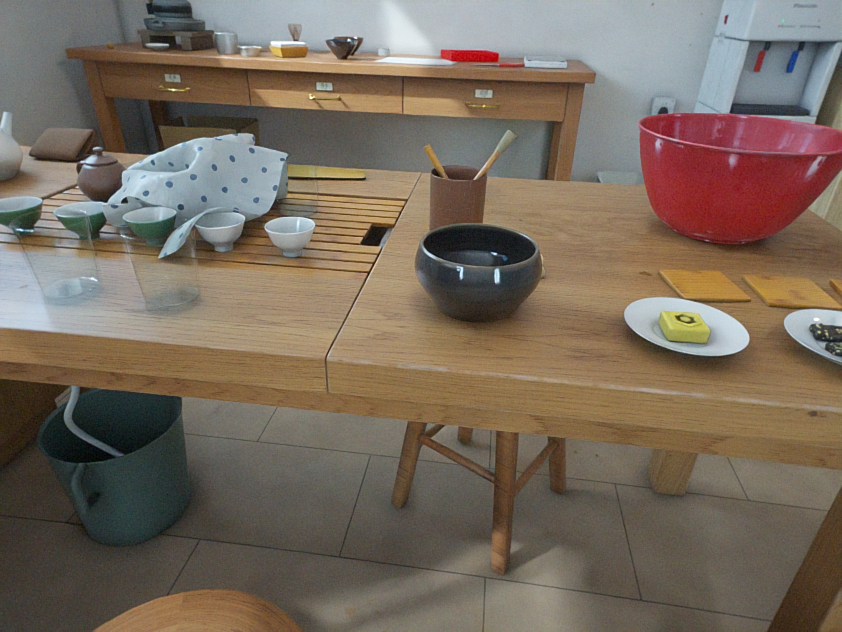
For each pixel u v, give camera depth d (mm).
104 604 1064
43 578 1110
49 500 1276
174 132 2416
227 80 2204
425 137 2648
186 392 685
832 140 831
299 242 748
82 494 1019
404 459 1216
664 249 817
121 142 2424
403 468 1226
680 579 1136
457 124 2600
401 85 2123
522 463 1405
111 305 632
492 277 564
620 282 716
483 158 2657
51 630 1022
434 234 656
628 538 1218
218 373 577
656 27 2316
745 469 1410
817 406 503
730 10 2117
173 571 1125
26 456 1394
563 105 2080
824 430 511
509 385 535
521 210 958
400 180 1102
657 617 1065
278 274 713
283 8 2471
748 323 630
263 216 912
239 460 1392
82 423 1213
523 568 1146
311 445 1443
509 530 1109
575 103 2069
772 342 595
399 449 1438
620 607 1080
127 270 712
